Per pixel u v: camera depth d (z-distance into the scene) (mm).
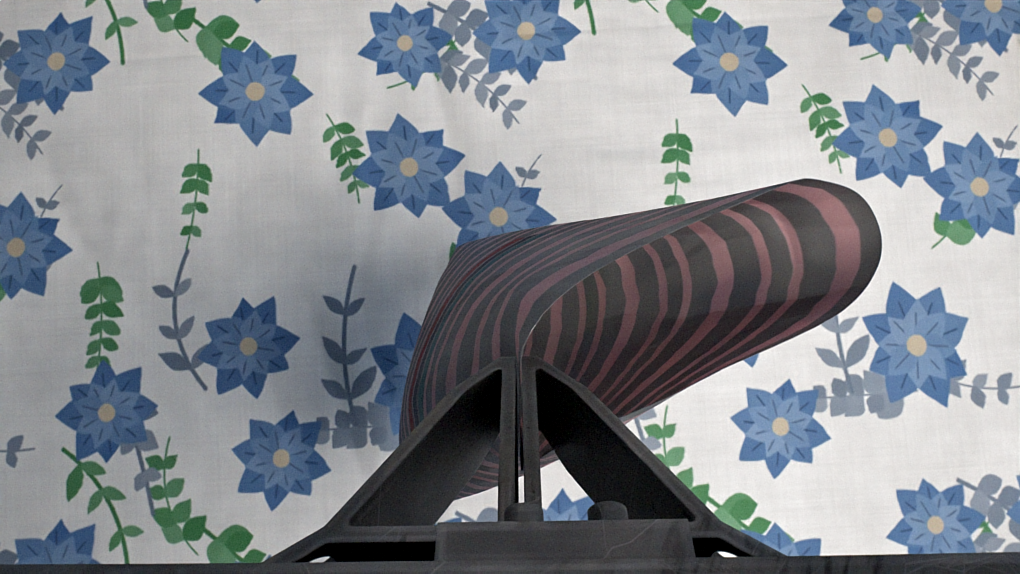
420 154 434
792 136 434
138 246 429
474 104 437
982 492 413
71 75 440
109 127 437
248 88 439
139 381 421
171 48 441
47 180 433
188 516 413
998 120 435
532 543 60
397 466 101
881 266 426
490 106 437
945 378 420
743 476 414
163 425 419
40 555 411
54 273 428
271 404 420
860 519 412
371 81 439
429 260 428
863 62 439
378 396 420
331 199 432
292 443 417
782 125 435
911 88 437
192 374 421
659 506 101
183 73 440
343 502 414
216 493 415
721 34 441
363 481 415
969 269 426
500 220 430
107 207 432
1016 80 437
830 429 417
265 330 424
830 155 433
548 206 431
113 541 412
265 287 426
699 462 415
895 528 411
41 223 431
